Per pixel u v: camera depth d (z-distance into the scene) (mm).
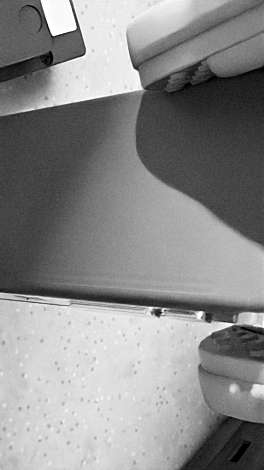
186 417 222
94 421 198
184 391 222
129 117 131
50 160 143
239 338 121
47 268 134
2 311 179
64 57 176
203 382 119
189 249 113
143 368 210
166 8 106
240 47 94
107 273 123
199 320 115
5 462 179
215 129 116
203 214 113
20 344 182
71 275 129
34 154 147
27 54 163
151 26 109
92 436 198
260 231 105
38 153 147
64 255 132
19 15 162
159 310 120
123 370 205
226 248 108
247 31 91
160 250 117
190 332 224
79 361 195
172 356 218
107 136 134
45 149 145
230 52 96
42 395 187
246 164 110
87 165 135
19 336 182
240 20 92
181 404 221
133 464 208
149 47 111
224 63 98
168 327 217
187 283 111
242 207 108
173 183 119
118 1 204
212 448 213
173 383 219
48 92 188
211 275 108
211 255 109
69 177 138
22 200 146
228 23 94
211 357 116
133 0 208
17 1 161
